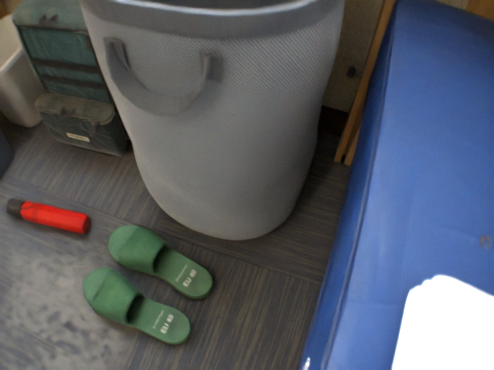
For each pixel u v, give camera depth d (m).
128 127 0.614
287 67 0.425
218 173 0.608
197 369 0.759
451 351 0.230
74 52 0.770
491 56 0.462
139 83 0.474
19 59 0.906
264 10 0.354
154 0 0.671
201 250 0.892
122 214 0.938
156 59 0.431
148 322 0.783
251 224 0.771
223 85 0.444
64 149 1.040
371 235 0.338
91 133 0.920
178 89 0.468
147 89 0.480
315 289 0.844
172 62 0.430
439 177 0.364
